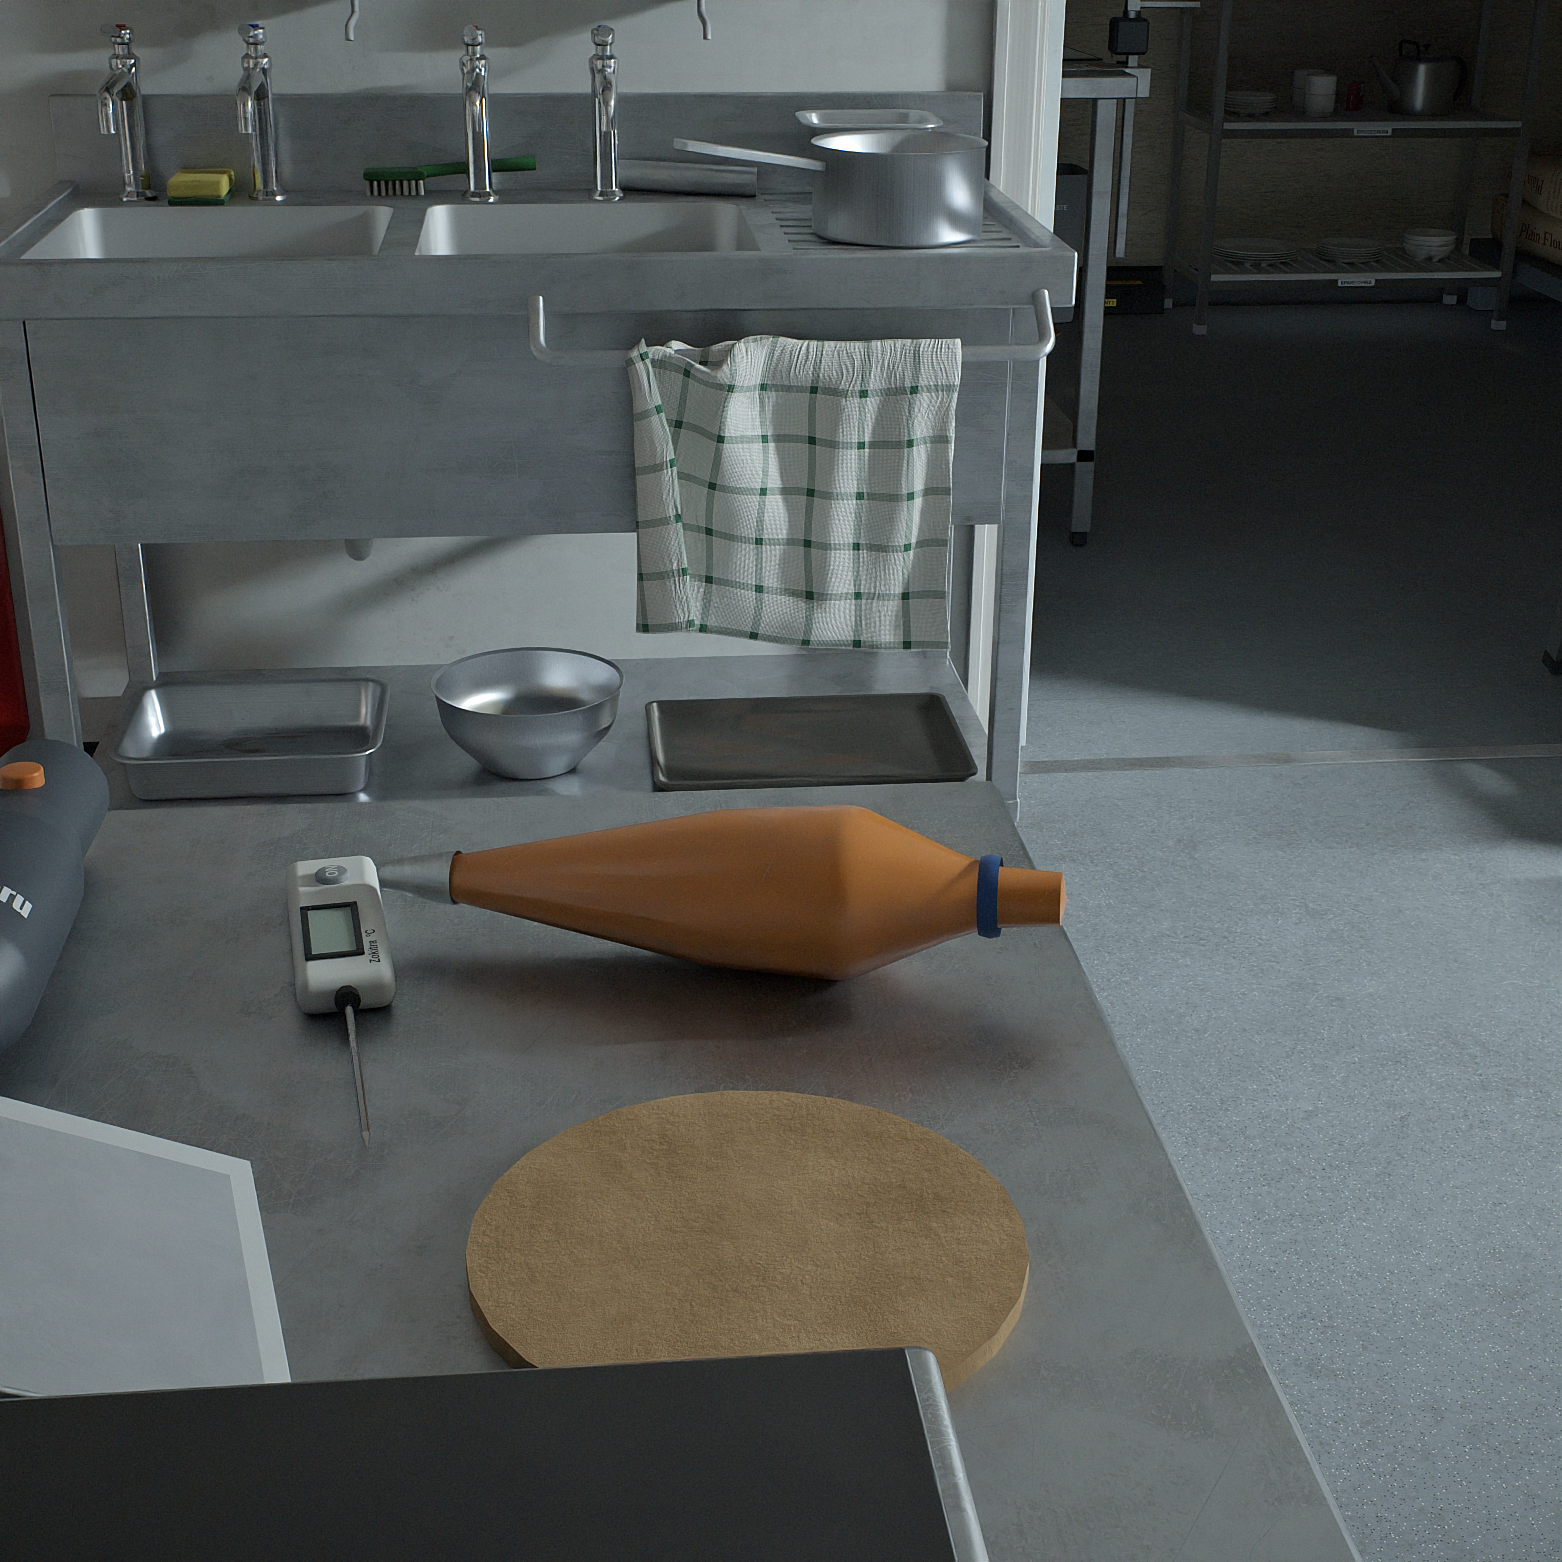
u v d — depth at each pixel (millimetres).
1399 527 4569
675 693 3035
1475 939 2883
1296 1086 2544
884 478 2424
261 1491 472
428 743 2865
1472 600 4143
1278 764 3409
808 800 1054
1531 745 3484
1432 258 6381
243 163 2857
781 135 2911
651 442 2339
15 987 804
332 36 2827
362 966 863
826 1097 794
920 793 1062
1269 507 4695
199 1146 776
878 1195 738
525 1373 508
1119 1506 614
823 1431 491
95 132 2824
